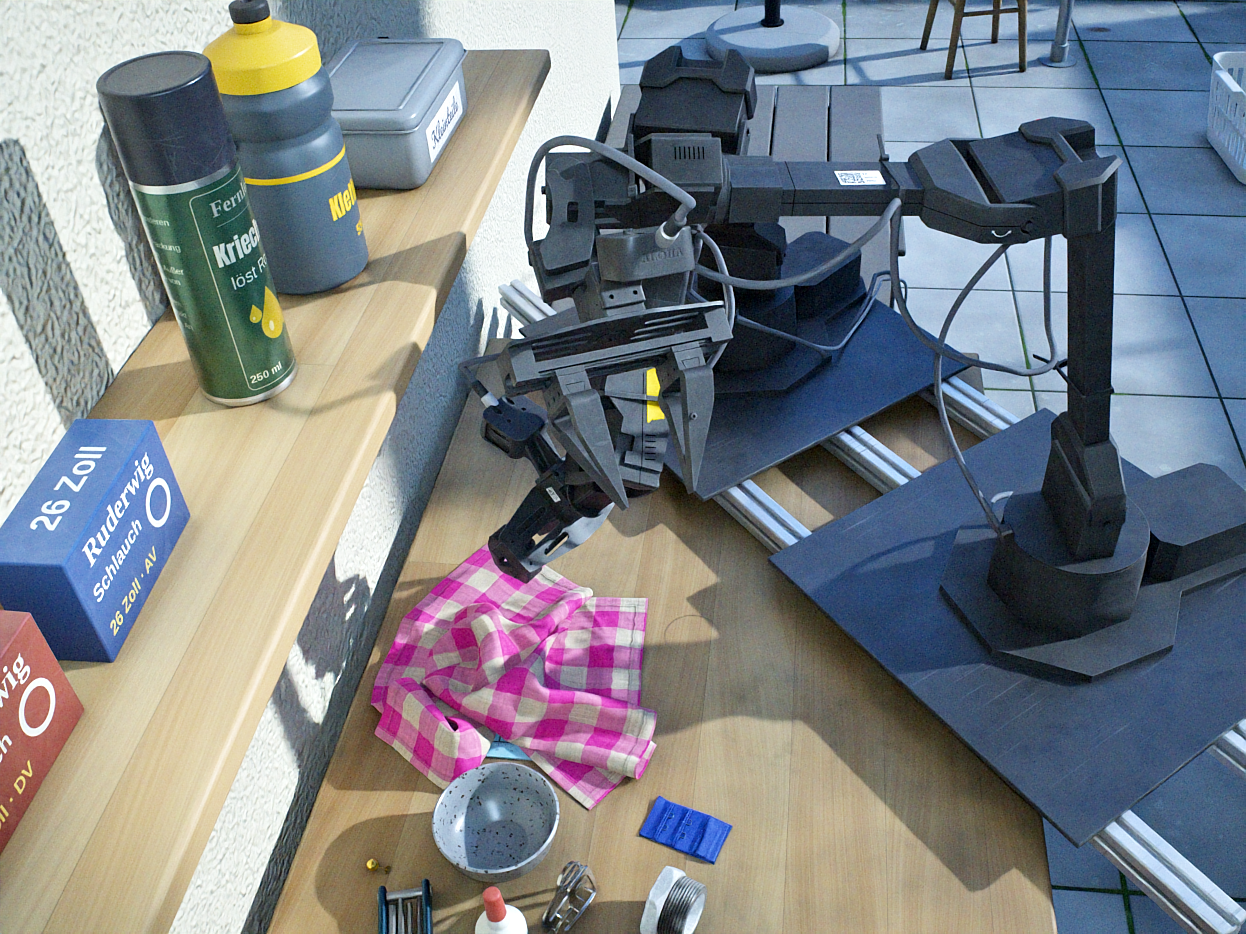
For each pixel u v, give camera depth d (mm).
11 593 521
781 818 964
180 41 781
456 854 937
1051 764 944
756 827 959
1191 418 2505
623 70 4043
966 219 778
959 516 1162
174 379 716
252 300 656
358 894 934
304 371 713
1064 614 1019
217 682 535
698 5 4466
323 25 1012
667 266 682
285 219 735
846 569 1118
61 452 563
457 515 1260
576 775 1005
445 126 915
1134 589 1013
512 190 1694
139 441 567
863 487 1256
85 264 690
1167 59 3888
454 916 916
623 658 1092
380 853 961
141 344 747
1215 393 2563
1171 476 1108
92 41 684
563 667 1087
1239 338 2708
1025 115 3622
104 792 493
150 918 450
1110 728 966
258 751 951
